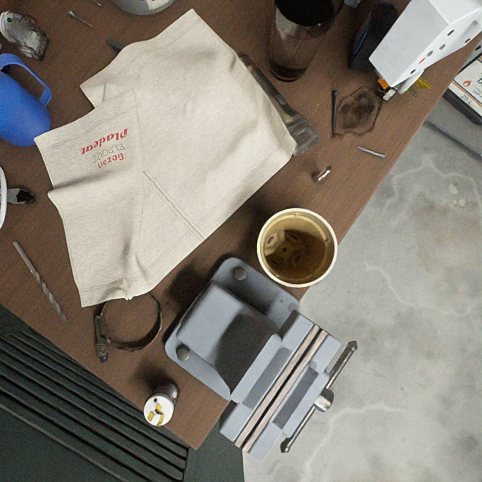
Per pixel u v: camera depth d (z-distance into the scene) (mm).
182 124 432
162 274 419
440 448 1260
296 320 295
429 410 1273
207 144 435
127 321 416
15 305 417
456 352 1294
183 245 424
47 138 432
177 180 431
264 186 434
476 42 454
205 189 426
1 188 411
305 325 294
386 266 1323
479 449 1261
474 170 1362
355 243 1331
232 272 409
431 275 1321
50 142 434
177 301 419
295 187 434
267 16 456
